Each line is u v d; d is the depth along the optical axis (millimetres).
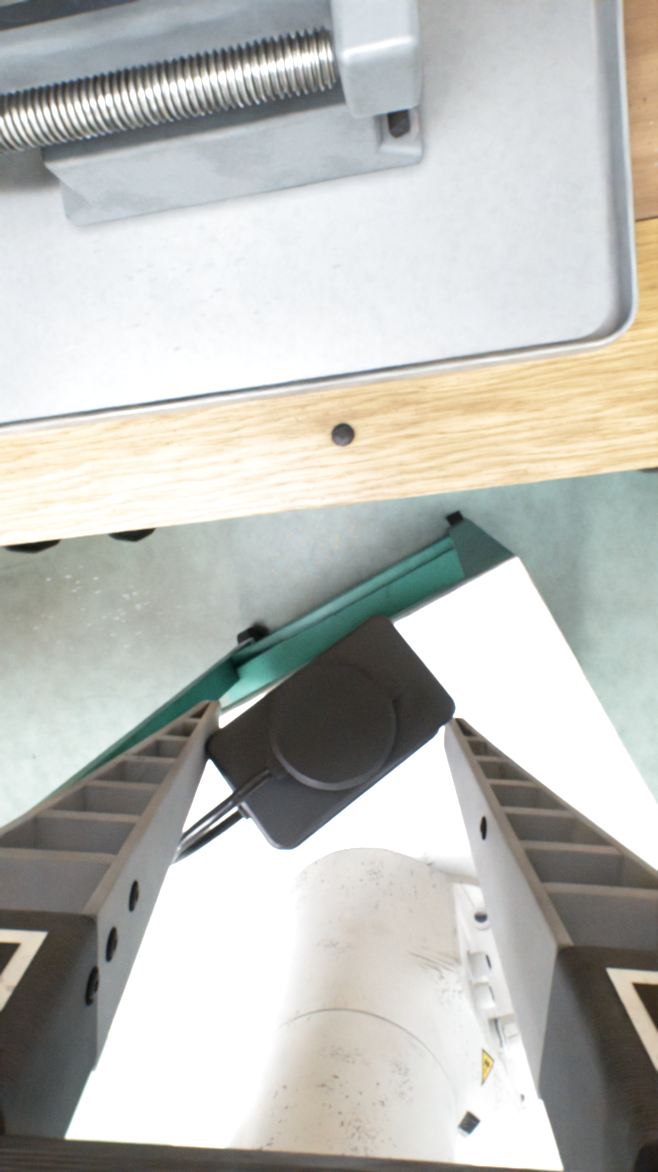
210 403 414
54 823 102
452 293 407
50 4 256
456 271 405
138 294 430
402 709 144
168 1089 559
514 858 98
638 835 486
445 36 390
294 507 437
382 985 397
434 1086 355
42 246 433
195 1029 549
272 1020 397
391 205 405
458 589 480
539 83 387
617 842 105
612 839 106
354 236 409
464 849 503
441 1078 366
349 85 270
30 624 1338
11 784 1387
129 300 431
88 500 454
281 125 341
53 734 1361
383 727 137
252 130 343
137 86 280
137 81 280
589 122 387
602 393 406
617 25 358
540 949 85
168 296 427
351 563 1245
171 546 1283
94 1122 1461
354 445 428
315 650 1047
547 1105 79
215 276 422
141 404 438
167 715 815
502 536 1206
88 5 259
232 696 1086
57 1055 69
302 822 137
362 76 265
